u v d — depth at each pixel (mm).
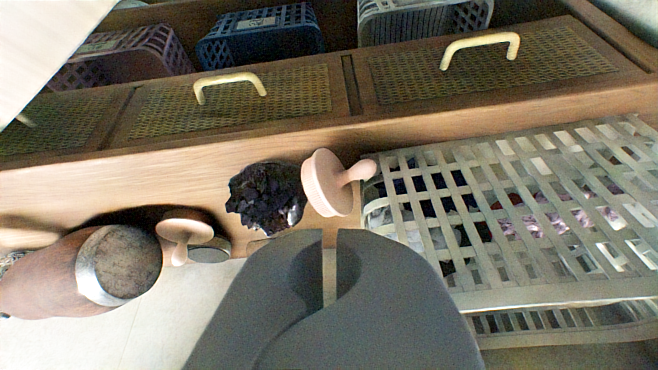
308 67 450
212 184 419
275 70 458
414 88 390
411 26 714
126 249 435
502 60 402
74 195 418
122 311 598
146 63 784
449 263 469
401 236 296
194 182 412
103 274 398
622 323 490
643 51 377
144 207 453
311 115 386
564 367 464
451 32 757
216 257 546
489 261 265
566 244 266
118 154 368
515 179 320
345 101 394
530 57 399
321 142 366
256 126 386
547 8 498
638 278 239
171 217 452
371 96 394
